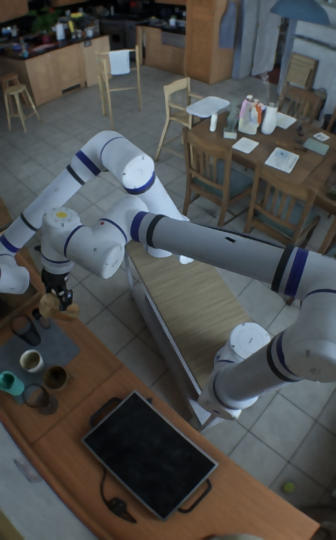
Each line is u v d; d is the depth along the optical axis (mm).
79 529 686
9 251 1033
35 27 4080
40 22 4010
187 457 914
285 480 1531
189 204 2754
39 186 3224
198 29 4373
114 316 2258
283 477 1544
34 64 4021
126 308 2300
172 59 5159
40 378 1116
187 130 2084
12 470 691
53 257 803
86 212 2947
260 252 662
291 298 2246
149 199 1076
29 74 4064
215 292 1556
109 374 1137
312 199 1710
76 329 1254
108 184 3211
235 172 2573
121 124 4055
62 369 1104
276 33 5053
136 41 5469
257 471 1581
